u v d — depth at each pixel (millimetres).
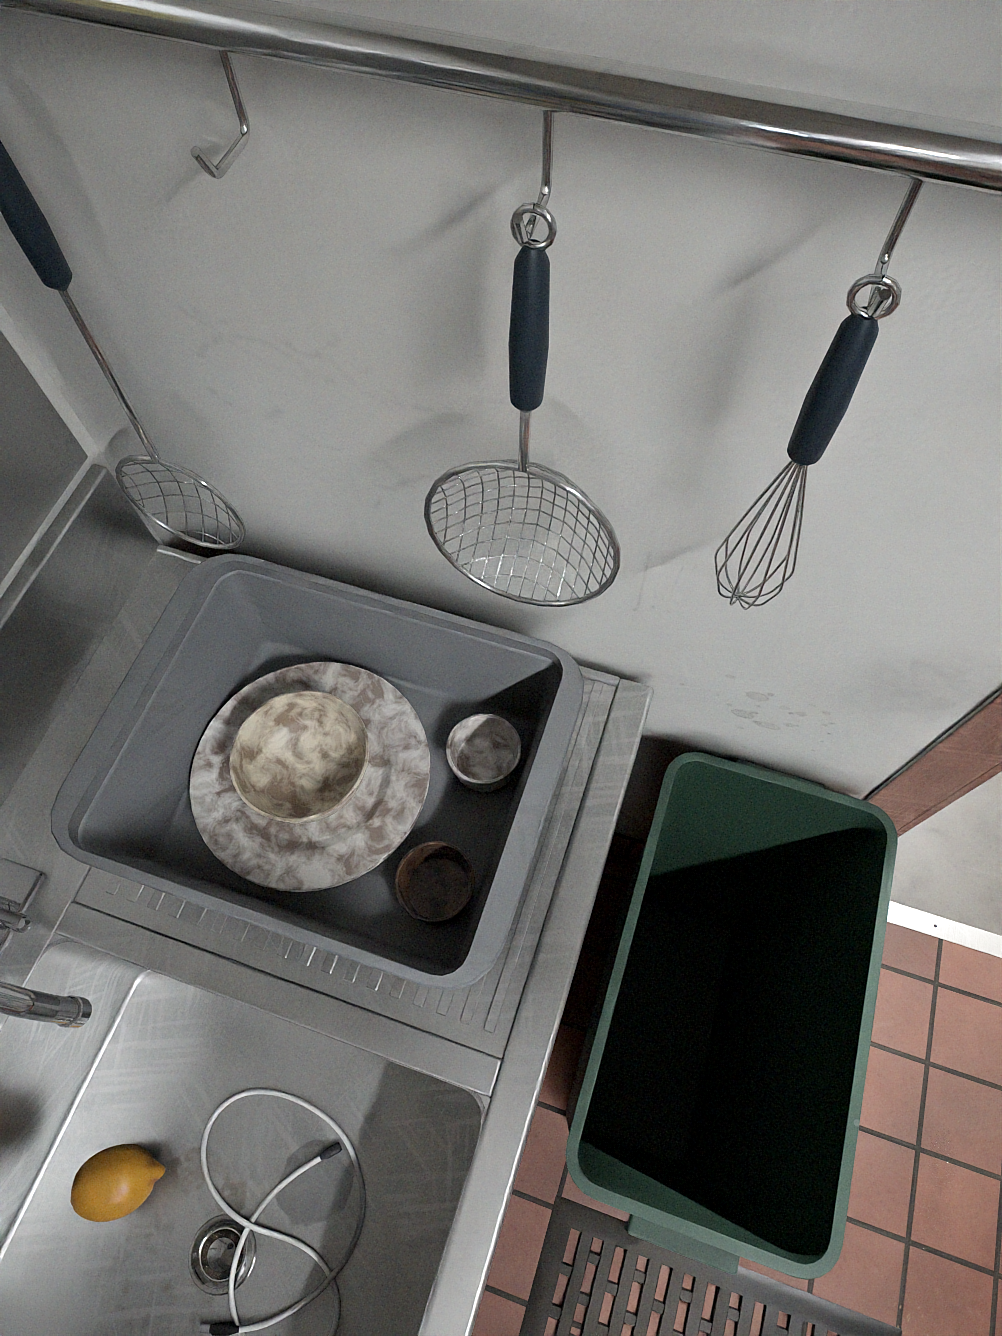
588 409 677
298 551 1058
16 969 892
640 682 1068
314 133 541
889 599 763
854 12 395
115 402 895
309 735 967
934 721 921
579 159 499
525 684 947
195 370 800
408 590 1054
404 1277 968
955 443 590
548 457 745
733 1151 1279
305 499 942
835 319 536
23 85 581
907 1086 1605
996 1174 1540
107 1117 1044
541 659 899
